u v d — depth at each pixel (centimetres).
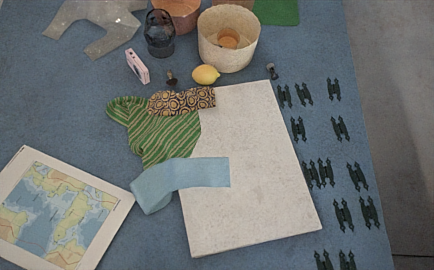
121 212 98.3
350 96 120.5
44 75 116.9
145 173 102.7
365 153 111.6
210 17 122.6
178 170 101.1
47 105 112.3
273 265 95.7
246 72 122.3
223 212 97.4
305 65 125.0
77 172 102.5
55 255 92.8
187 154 103.8
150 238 96.8
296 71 123.7
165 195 100.0
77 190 100.3
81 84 116.3
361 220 102.4
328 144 112.2
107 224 96.8
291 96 119.1
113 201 99.5
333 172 108.2
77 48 122.3
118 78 118.2
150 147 104.3
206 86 118.9
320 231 100.4
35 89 114.5
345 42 130.5
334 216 102.4
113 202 99.4
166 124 106.4
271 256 96.7
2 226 95.2
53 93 114.3
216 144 106.0
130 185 99.1
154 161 105.1
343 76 123.9
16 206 97.6
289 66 124.4
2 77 115.7
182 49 124.9
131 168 105.0
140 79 117.8
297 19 133.5
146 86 117.5
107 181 102.9
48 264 91.8
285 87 120.4
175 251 95.8
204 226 95.5
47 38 123.3
